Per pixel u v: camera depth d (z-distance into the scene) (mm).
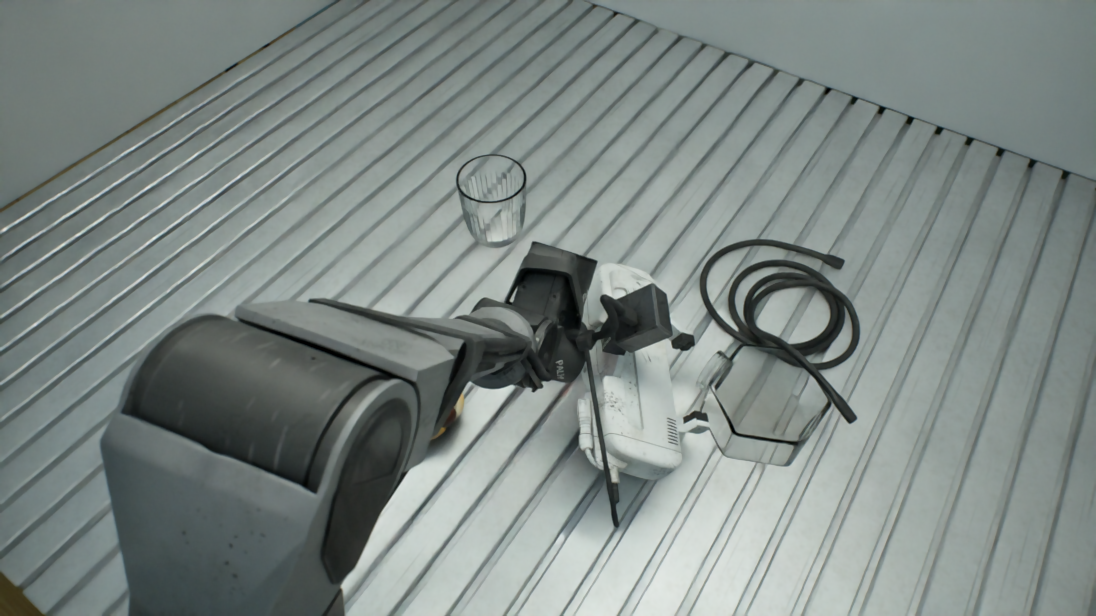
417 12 1146
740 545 626
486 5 1159
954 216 871
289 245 841
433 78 1040
